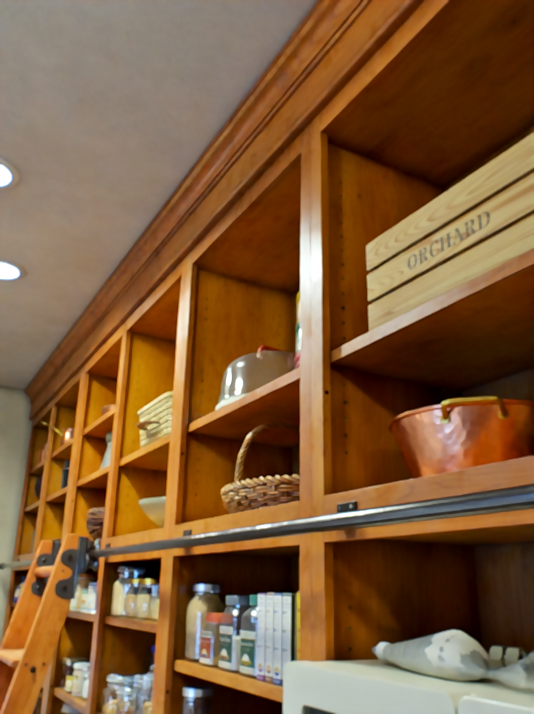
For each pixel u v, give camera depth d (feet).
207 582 5.667
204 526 5.063
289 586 6.033
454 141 4.608
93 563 6.836
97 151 6.003
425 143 4.635
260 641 4.248
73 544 6.807
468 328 3.477
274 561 6.030
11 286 8.752
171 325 7.934
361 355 3.905
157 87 5.222
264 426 5.184
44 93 5.309
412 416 3.406
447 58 3.895
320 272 4.196
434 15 3.608
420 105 4.275
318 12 4.430
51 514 11.012
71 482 9.268
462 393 4.573
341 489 3.872
